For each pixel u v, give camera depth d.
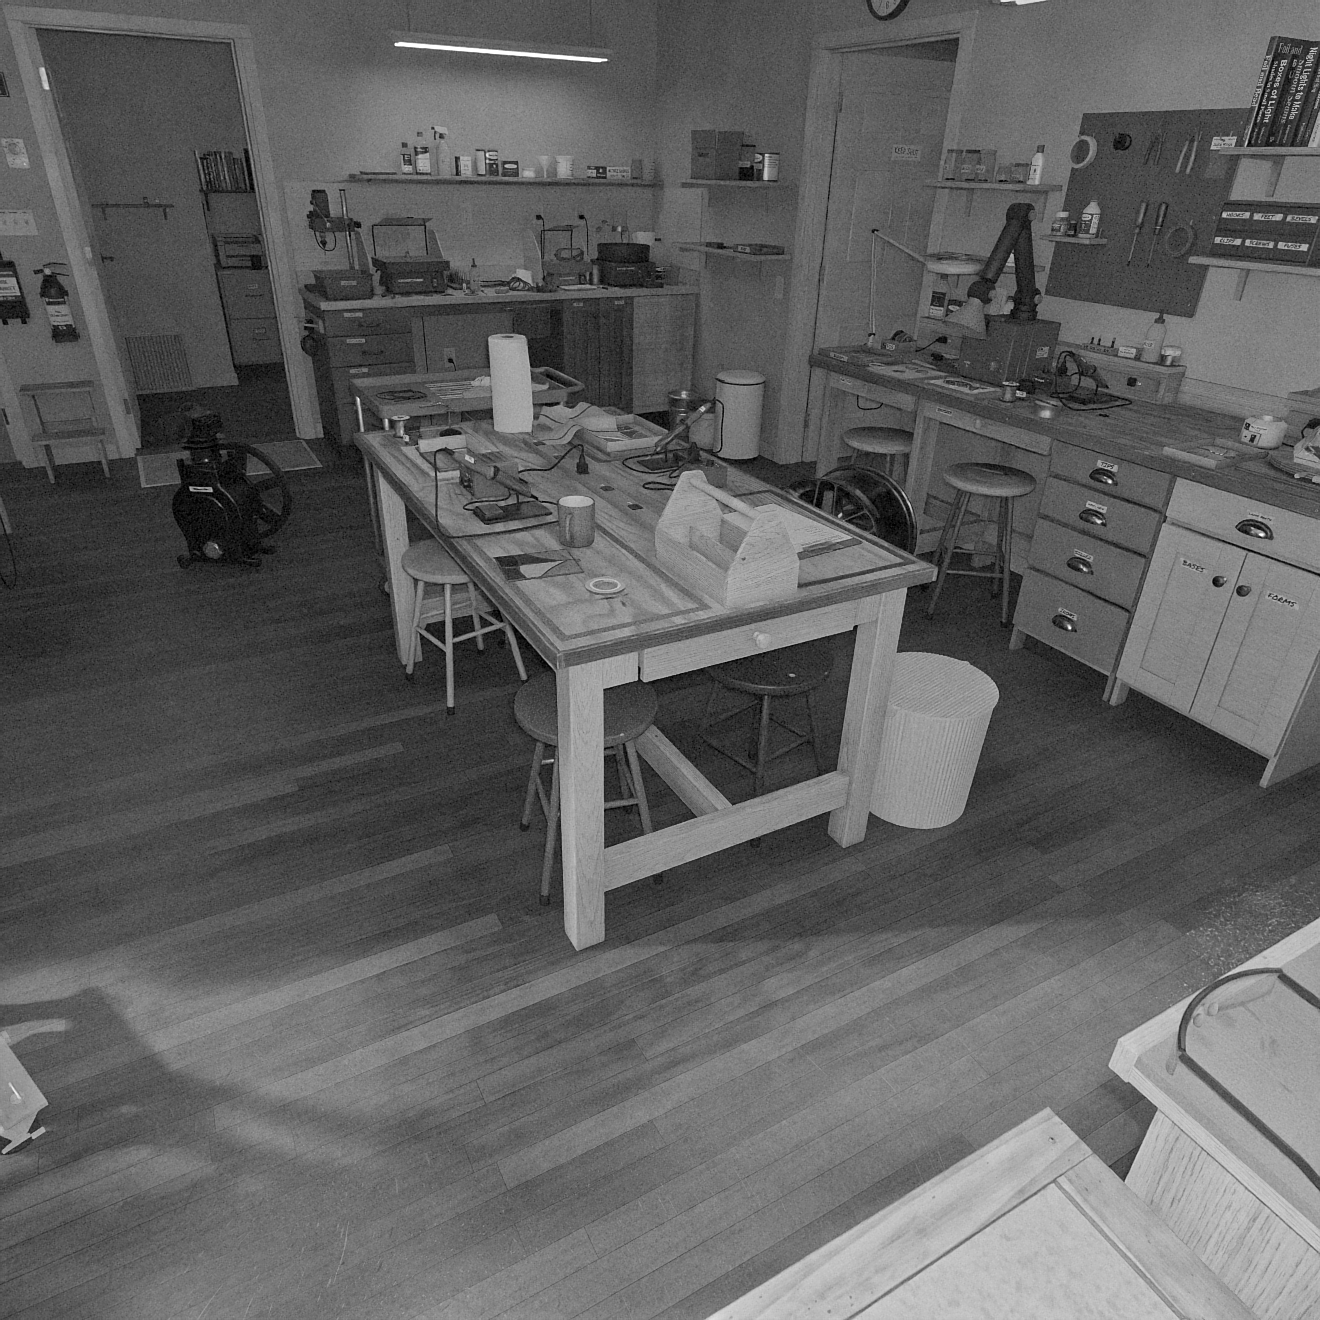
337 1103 1.668
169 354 6.441
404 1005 1.864
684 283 5.780
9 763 2.559
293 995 1.879
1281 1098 0.716
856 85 4.440
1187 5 2.891
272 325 7.369
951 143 3.776
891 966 1.987
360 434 2.784
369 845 2.293
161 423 3.379
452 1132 1.624
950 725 2.232
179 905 2.095
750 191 4.833
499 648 3.230
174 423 3.384
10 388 4.712
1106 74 3.164
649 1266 1.435
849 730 2.194
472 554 1.966
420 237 5.350
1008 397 3.041
